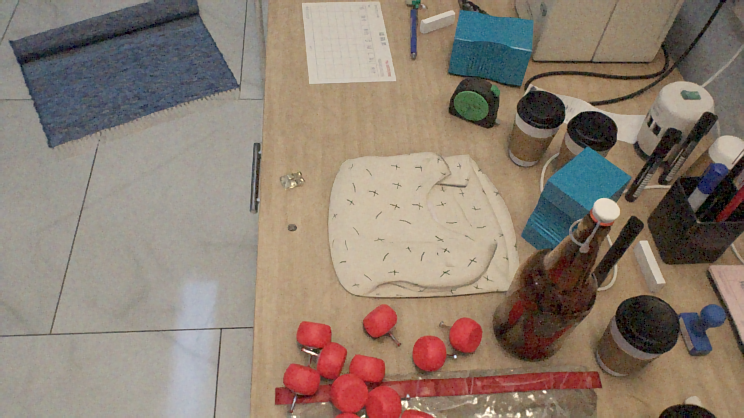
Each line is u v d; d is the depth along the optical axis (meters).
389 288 0.780
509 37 0.985
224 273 1.639
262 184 0.872
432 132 0.952
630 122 0.982
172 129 1.928
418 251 0.795
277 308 0.761
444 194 0.874
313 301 0.769
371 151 0.922
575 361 0.744
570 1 0.965
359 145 0.927
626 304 0.672
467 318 0.730
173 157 1.862
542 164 0.927
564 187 0.746
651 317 0.665
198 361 1.493
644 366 0.745
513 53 0.975
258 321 0.749
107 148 1.867
